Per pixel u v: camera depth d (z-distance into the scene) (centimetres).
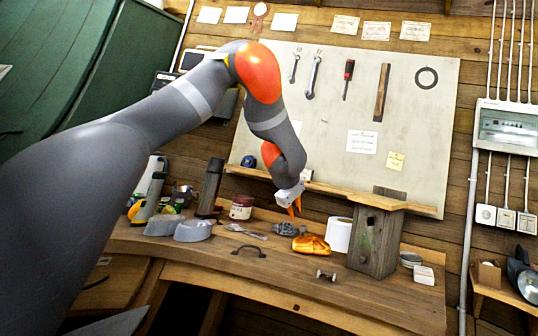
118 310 115.4
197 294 159.2
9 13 172.0
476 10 165.3
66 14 168.0
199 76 88.5
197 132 182.2
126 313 92.8
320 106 167.6
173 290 162.3
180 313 158.9
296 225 155.5
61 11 169.0
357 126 160.7
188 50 184.1
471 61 159.2
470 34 162.8
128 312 93.0
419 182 147.8
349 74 168.7
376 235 115.6
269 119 105.2
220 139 178.0
